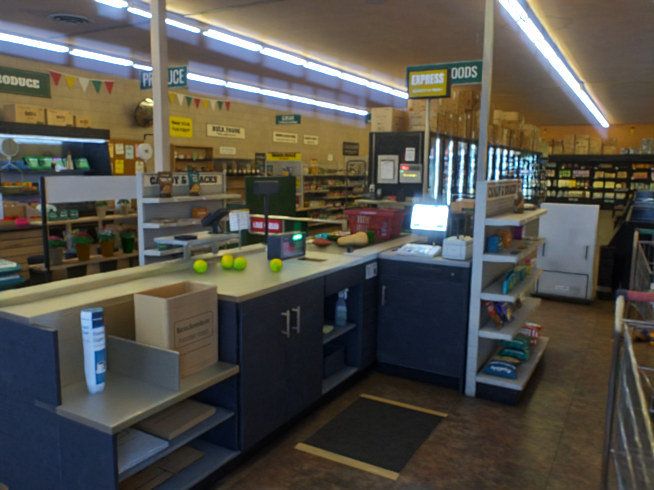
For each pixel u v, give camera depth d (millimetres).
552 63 8609
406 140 8945
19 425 2161
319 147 18063
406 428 3024
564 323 5164
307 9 6192
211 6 6131
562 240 5974
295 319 2843
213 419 2421
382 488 2462
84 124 9829
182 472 2355
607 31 6967
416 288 3572
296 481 2507
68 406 2021
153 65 5312
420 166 8805
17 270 4376
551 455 2769
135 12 6419
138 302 2264
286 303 2756
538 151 18609
